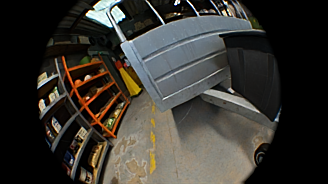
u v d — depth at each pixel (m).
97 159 0.556
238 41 0.114
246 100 0.177
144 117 1.319
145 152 0.703
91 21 1.008
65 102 0.621
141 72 0.333
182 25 0.249
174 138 0.724
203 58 0.321
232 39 0.134
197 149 0.501
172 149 0.621
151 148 0.727
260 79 0.080
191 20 0.234
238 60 0.160
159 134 0.863
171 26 0.253
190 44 0.290
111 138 1.171
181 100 0.404
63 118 0.484
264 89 0.068
